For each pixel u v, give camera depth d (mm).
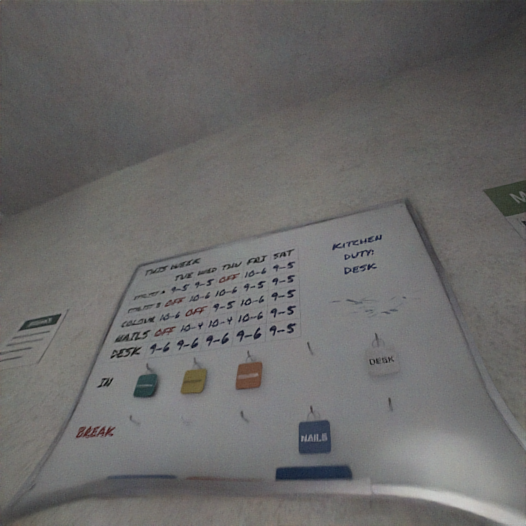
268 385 541
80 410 644
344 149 1070
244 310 686
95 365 728
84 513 508
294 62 1431
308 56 1408
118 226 1289
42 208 2013
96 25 1367
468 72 1177
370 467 399
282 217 911
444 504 353
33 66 1508
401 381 467
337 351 541
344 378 503
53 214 1801
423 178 810
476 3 1275
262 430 489
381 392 466
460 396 420
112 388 659
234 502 435
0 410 753
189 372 601
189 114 1636
